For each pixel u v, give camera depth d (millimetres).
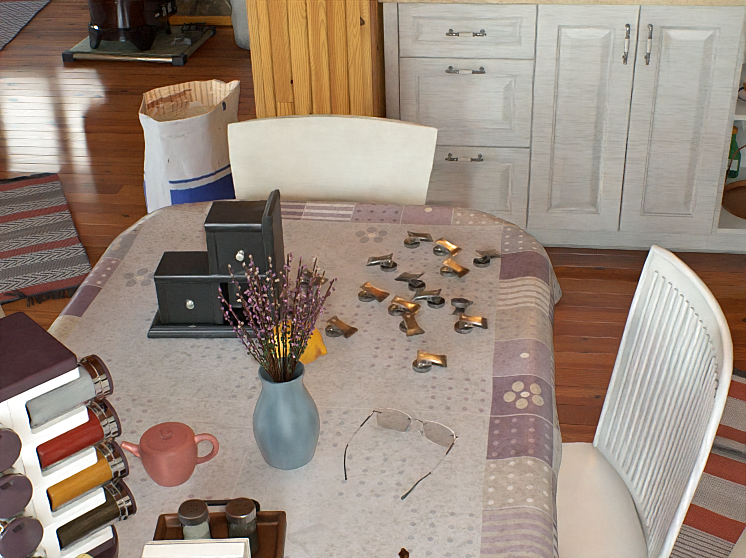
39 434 1213
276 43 3107
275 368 1457
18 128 4704
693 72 3194
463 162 3442
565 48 3211
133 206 3990
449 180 3479
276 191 1781
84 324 1864
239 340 1812
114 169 4290
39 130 4677
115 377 1727
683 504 1541
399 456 1537
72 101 4981
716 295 3326
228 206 1783
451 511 1434
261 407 1478
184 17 5973
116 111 4854
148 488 1491
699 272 3452
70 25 6051
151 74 5282
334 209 2217
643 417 1850
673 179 3376
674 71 3200
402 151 2353
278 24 3077
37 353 1215
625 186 3408
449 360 1744
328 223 2181
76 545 1320
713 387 1529
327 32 3077
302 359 1711
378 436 1578
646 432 1841
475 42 3237
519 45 3221
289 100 3193
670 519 1604
